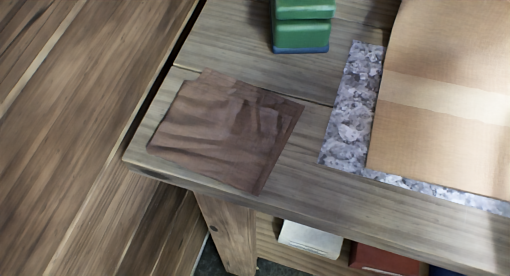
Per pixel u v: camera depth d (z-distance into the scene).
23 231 0.380
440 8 0.485
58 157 0.399
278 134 0.456
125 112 0.506
